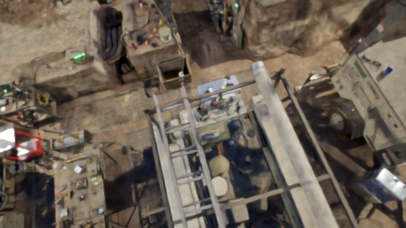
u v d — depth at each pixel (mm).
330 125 4683
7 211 4641
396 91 3390
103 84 5329
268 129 3315
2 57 4836
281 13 4655
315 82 5096
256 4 4419
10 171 4719
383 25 3529
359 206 4135
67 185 3862
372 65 3577
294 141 2376
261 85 2673
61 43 4792
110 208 4197
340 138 4524
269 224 3401
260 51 5283
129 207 4468
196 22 6007
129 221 4375
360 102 3926
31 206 4637
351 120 3992
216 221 3477
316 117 4803
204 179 3716
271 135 3279
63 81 4937
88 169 3800
